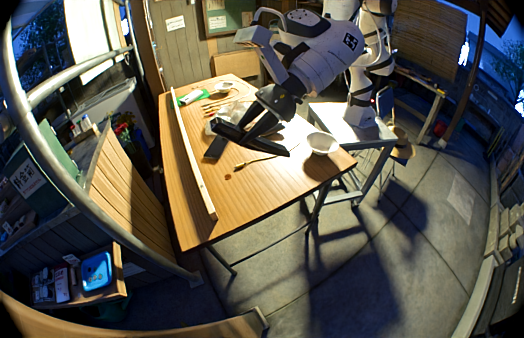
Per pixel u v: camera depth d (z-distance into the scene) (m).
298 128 0.750
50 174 0.182
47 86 0.182
